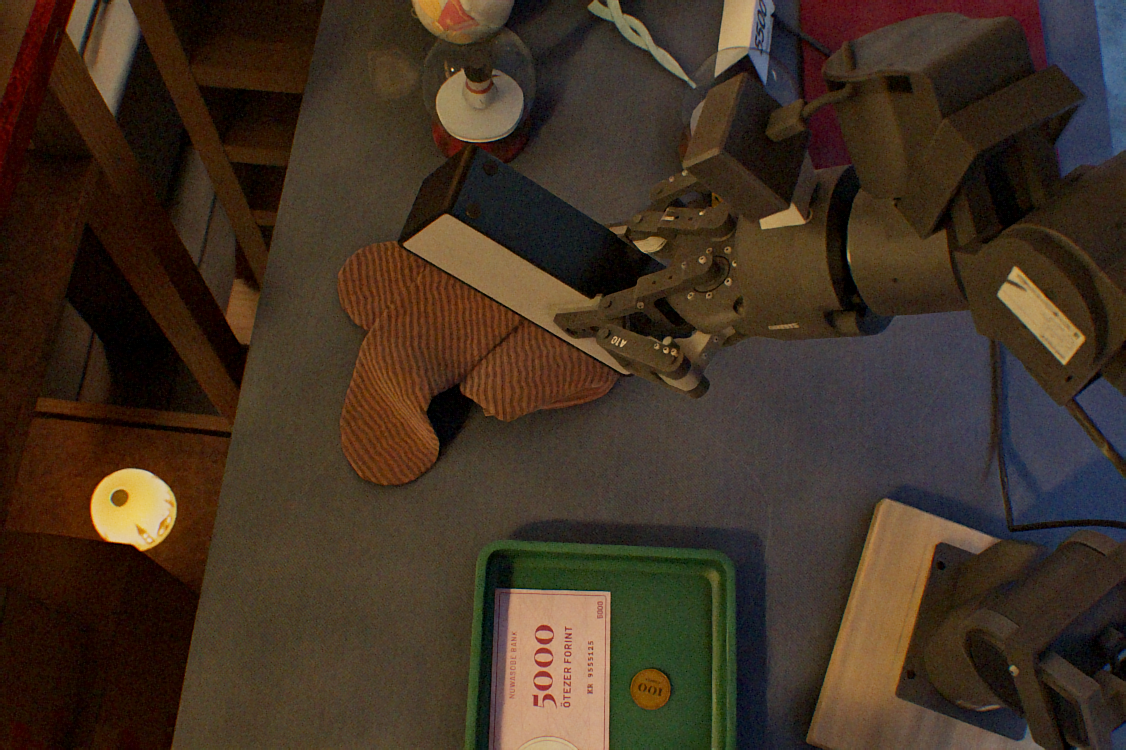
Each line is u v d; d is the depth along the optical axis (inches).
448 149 31.94
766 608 28.13
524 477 29.10
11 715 36.66
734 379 30.25
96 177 34.13
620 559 28.06
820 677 27.56
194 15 45.91
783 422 29.87
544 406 29.06
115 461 58.13
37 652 38.53
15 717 36.97
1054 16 35.00
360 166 32.15
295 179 31.94
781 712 27.24
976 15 34.57
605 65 33.65
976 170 16.43
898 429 29.91
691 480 29.23
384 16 34.02
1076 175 17.03
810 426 29.86
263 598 27.77
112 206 36.65
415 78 33.26
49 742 39.86
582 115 33.00
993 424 30.06
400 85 33.16
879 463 29.56
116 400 66.70
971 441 29.86
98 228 38.20
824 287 18.98
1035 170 16.92
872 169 17.65
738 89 18.04
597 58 33.73
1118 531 29.12
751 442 29.65
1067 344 15.44
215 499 57.63
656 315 22.13
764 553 28.62
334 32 33.76
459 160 22.10
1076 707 20.23
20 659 37.19
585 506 28.89
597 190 32.13
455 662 27.40
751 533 28.79
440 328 29.92
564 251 22.72
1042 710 21.13
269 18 46.96
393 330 29.77
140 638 46.24
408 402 28.48
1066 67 34.31
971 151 15.58
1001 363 30.49
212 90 49.24
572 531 28.65
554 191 32.07
